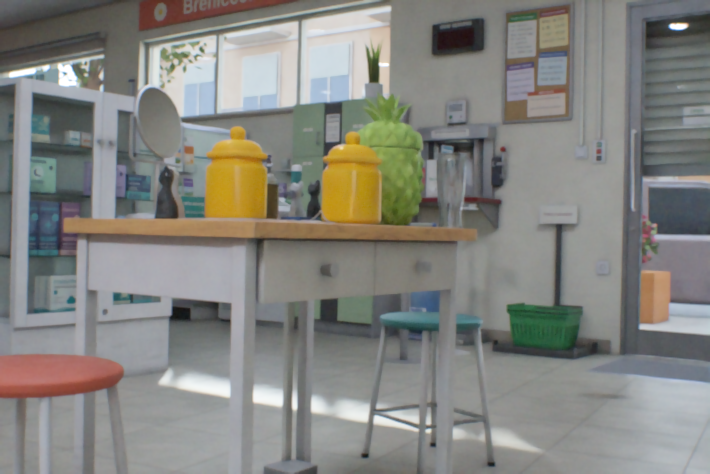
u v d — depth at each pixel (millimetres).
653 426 3277
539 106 5668
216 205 1861
